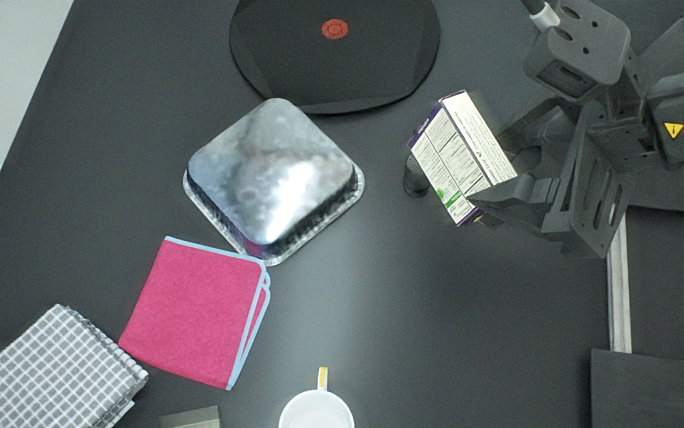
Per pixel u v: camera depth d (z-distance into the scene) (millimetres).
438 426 772
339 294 848
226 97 991
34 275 872
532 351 808
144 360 812
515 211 466
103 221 904
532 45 361
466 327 824
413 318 831
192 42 1041
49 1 1016
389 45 1020
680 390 757
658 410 748
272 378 803
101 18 1068
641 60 585
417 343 817
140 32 1053
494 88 985
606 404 752
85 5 1082
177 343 821
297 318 835
